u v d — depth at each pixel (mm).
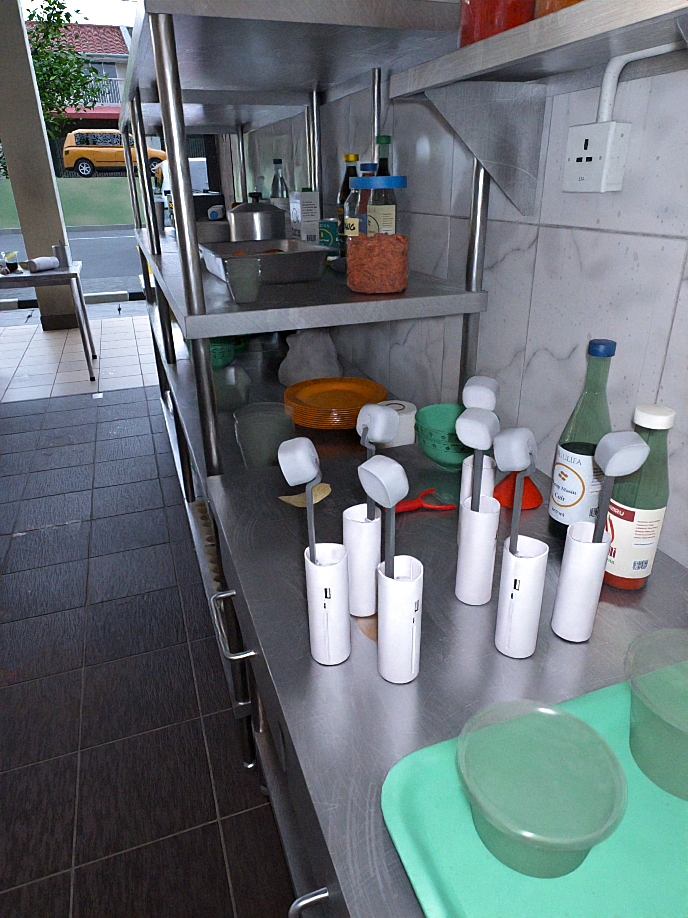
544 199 976
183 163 895
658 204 774
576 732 562
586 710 570
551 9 655
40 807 1363
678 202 746
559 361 1004
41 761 1474
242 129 2903
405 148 1398
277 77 1555
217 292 1183
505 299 1120
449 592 766
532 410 1095
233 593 925
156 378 4346
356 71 1489
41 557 2279
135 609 1991
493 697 610
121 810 1353
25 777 1432
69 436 3371
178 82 857
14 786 1411
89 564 2235
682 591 760
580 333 947
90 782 1418
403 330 1563
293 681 634
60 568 2211
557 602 679
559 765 536
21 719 1588
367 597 712
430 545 865
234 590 928
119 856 1261
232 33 1086
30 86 5074
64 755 1488
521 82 971
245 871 1229
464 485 814
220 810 1350
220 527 943
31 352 5081
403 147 1407
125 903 1178
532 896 439
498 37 651
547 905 433
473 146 925
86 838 1297
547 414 1056
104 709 1614
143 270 2971
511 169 960
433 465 1105
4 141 5160
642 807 499
